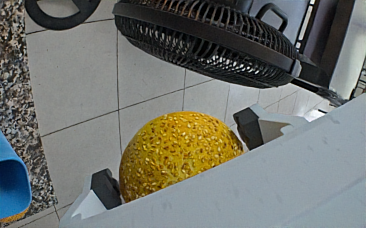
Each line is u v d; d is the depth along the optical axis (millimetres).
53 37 1133
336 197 76
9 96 265
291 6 1224
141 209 97
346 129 95
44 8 1041
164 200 98
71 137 1414
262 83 453
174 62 456
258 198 85
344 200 73
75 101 1356
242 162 101
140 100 1687
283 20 489
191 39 517
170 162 127
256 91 2706
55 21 1087
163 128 133
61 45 1180
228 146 140
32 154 312
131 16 406
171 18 374
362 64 1145
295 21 1308
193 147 130
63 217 119
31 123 298
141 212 96
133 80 1588
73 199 1567
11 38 242
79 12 1164
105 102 1502
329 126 100
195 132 133
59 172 1427
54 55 1173
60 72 1231
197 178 103
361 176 75
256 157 101
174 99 1905
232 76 439
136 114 1706
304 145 97
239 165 101
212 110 2282
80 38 1241
